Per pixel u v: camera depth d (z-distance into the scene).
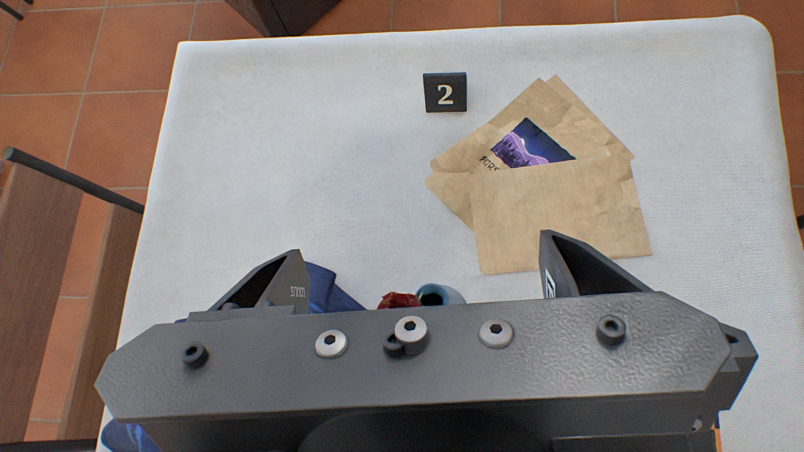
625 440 0.114
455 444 0.102
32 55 1.840
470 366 0.094
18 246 0.671
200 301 0.695
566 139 0.693
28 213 0.685
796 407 0.567
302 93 0.768
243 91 0.782
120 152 1.678
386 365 0.096
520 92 0.724
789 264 0.608
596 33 0.726
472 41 0.749
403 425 0.104
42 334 0.694
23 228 0.678
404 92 0.747
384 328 0.102
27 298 0.678
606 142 0.685
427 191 0.700
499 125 0.711
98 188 0.780
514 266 0.654
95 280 0.776
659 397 0.087
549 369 0.092
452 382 0.092
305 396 0.094
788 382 0.576
